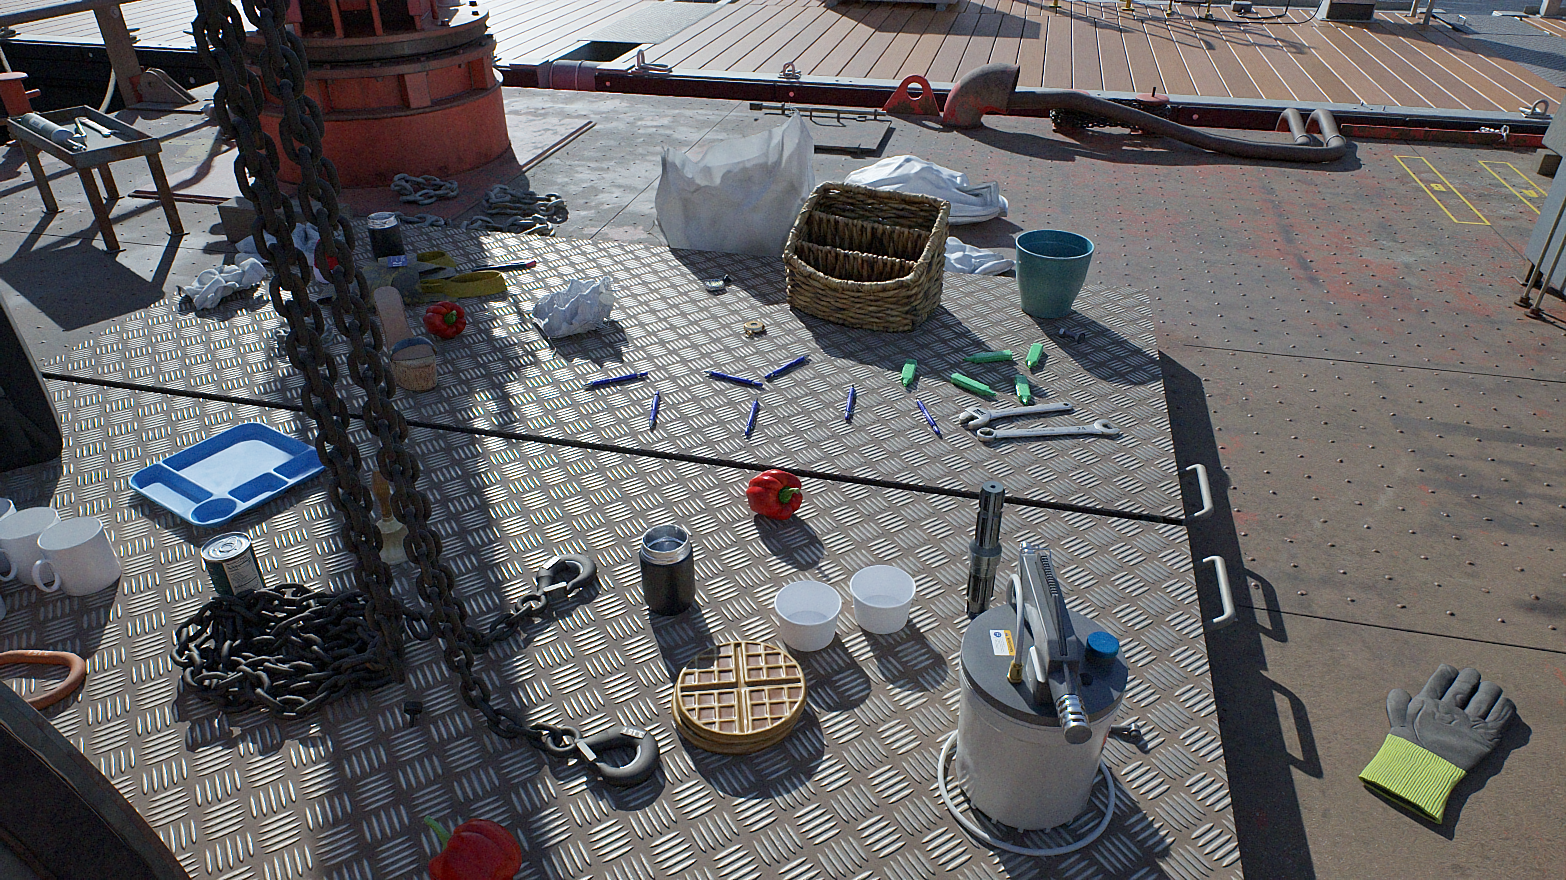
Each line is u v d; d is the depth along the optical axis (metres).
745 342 2.304
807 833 1.202
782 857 1.175
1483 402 2.336
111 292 2.859
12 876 0.722
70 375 2.168
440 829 1.125
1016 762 1.137
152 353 2.256
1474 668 1.614
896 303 2.308
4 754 0.732
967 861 1.171
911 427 1.989
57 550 1.512
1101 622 1.514
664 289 2.556
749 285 2.578
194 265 3.028
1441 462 2.121
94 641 1.478
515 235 2.877
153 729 1.337
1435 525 1.935
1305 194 3.589
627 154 3.995
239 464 1.871
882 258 2.326
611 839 1.195
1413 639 1.670
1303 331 2.651
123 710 1.365
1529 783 1.424
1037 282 2.348
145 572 1.611
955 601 1.553
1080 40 5.955
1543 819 1.373
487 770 1.281
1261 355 2.535
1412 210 3.448
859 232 2.403
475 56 3.643
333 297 2.458
